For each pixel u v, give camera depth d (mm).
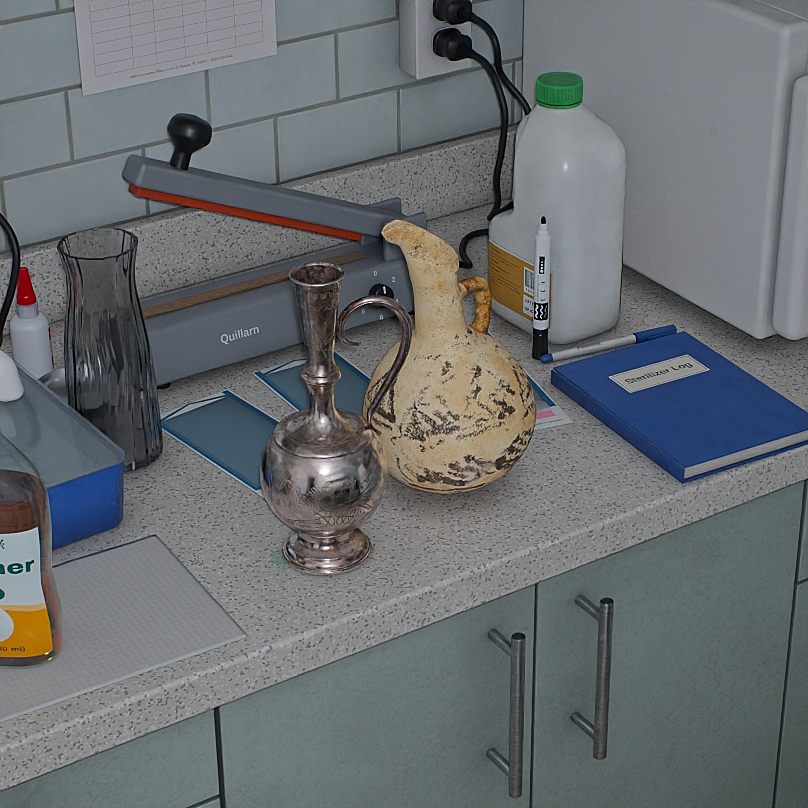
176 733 1549
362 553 1609
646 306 2016
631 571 1769
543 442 1778
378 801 1709
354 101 2113
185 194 1823
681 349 1896
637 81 1955
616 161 1874
